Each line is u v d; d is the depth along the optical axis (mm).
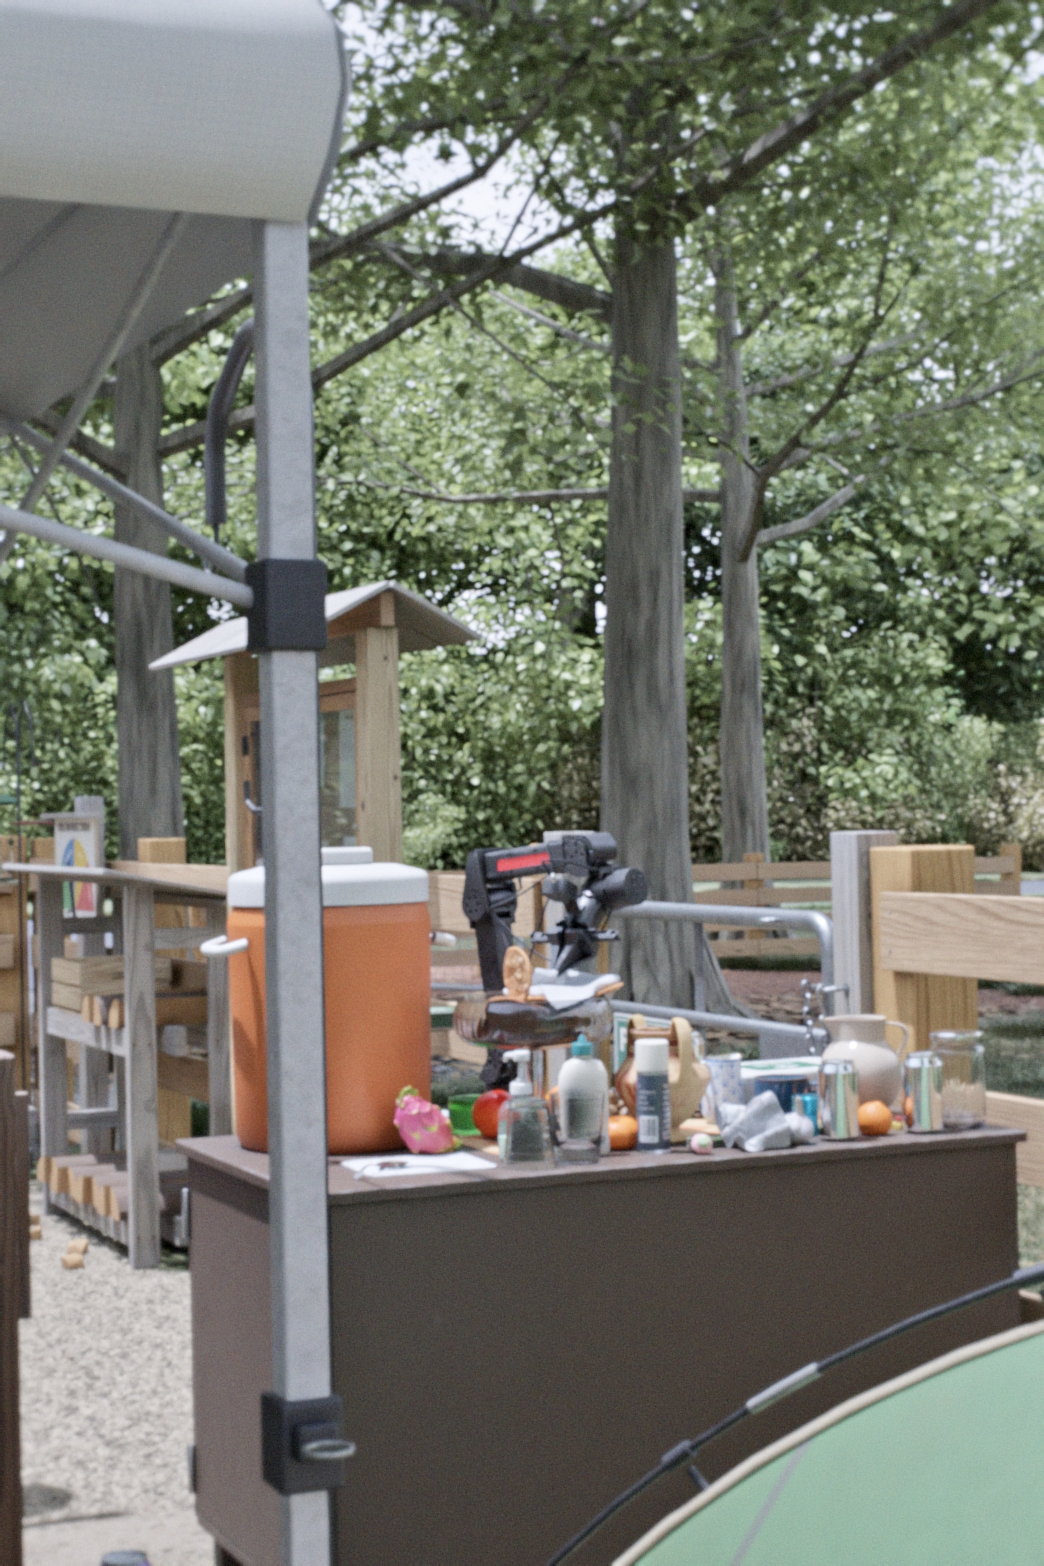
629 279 15005
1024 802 49240
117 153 1529
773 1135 3772
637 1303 3651
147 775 14596
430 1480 3507
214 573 3726
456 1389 3527
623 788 15105
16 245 2351
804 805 47183
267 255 1586
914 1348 3851
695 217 14739
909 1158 3855
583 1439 3608
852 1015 4521
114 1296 7233
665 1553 2052
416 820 43983
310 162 1581
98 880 8042
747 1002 17007
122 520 14638
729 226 23652
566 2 13115
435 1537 3508
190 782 43195
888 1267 3834
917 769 47053
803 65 11593
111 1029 7915
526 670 44146
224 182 1561
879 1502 1878
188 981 8382
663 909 5201
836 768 45965
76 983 8326
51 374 2308
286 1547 1585
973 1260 3901
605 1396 3625
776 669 47828
